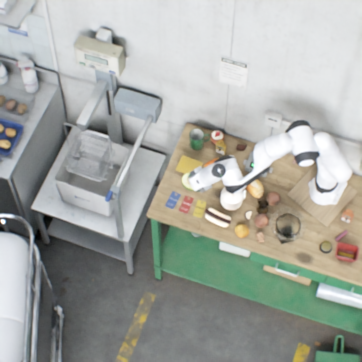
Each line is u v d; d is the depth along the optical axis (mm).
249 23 3573
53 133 4688
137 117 4347
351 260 3921
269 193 4107
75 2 3893
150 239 5022
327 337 4672
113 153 4407
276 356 4614
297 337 4675
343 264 3965
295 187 4188
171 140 4651
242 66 3846
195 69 4007
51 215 4548
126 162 4130
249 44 3695
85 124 4014
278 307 4553
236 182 3747
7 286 3621
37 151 4520
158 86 4247
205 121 4362
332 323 4489
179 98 4269
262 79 3878
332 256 3989
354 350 4624
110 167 4366
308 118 4001
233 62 3846
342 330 4694
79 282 4868
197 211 4125
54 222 4916
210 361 4603
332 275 3936
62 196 4527
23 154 4324
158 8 3713
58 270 4909
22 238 3953
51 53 4335
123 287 4852
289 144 3569
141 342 4666
